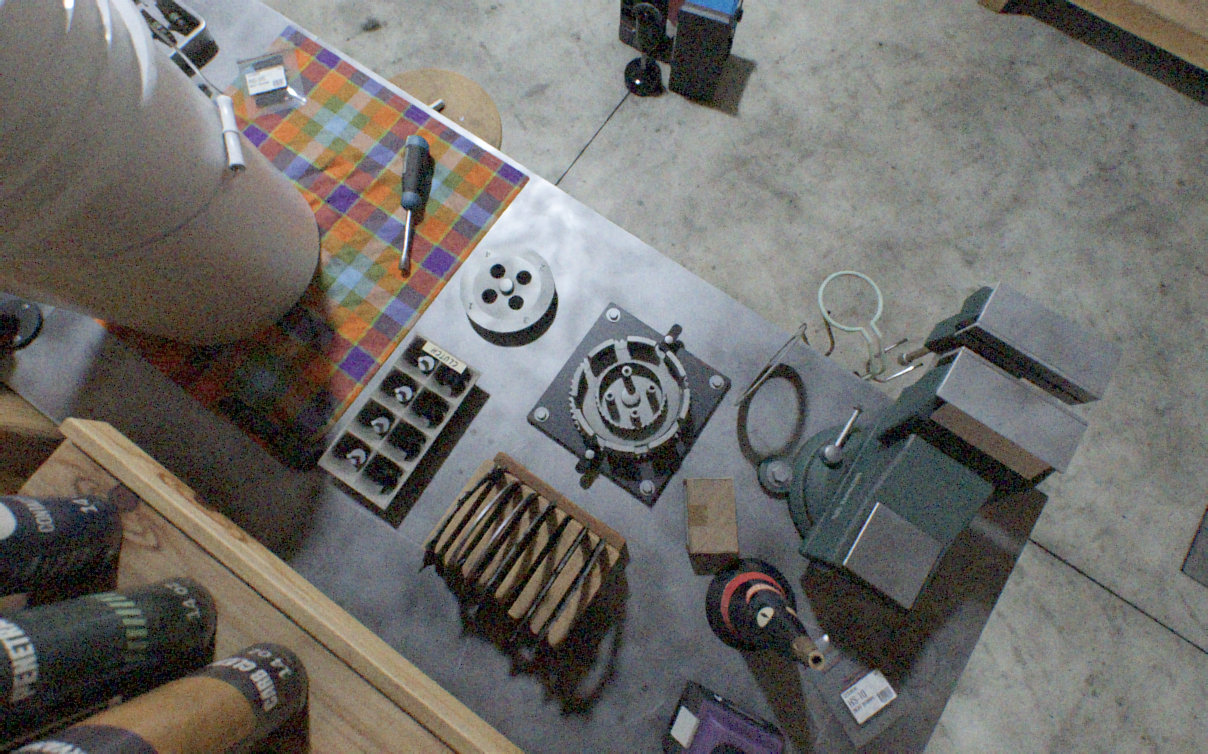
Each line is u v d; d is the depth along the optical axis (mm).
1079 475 1500
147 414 621
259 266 564
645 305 654
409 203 654
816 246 1650
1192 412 1541
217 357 636
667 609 578
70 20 340
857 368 1565
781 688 561
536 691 559
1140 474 1502
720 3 1477
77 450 379
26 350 638
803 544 541
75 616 275
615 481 607
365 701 345
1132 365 1571
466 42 1808
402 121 707
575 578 560
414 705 334
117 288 464
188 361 634
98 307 484
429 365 625
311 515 597
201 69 725
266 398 625
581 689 560
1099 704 1373
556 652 568
